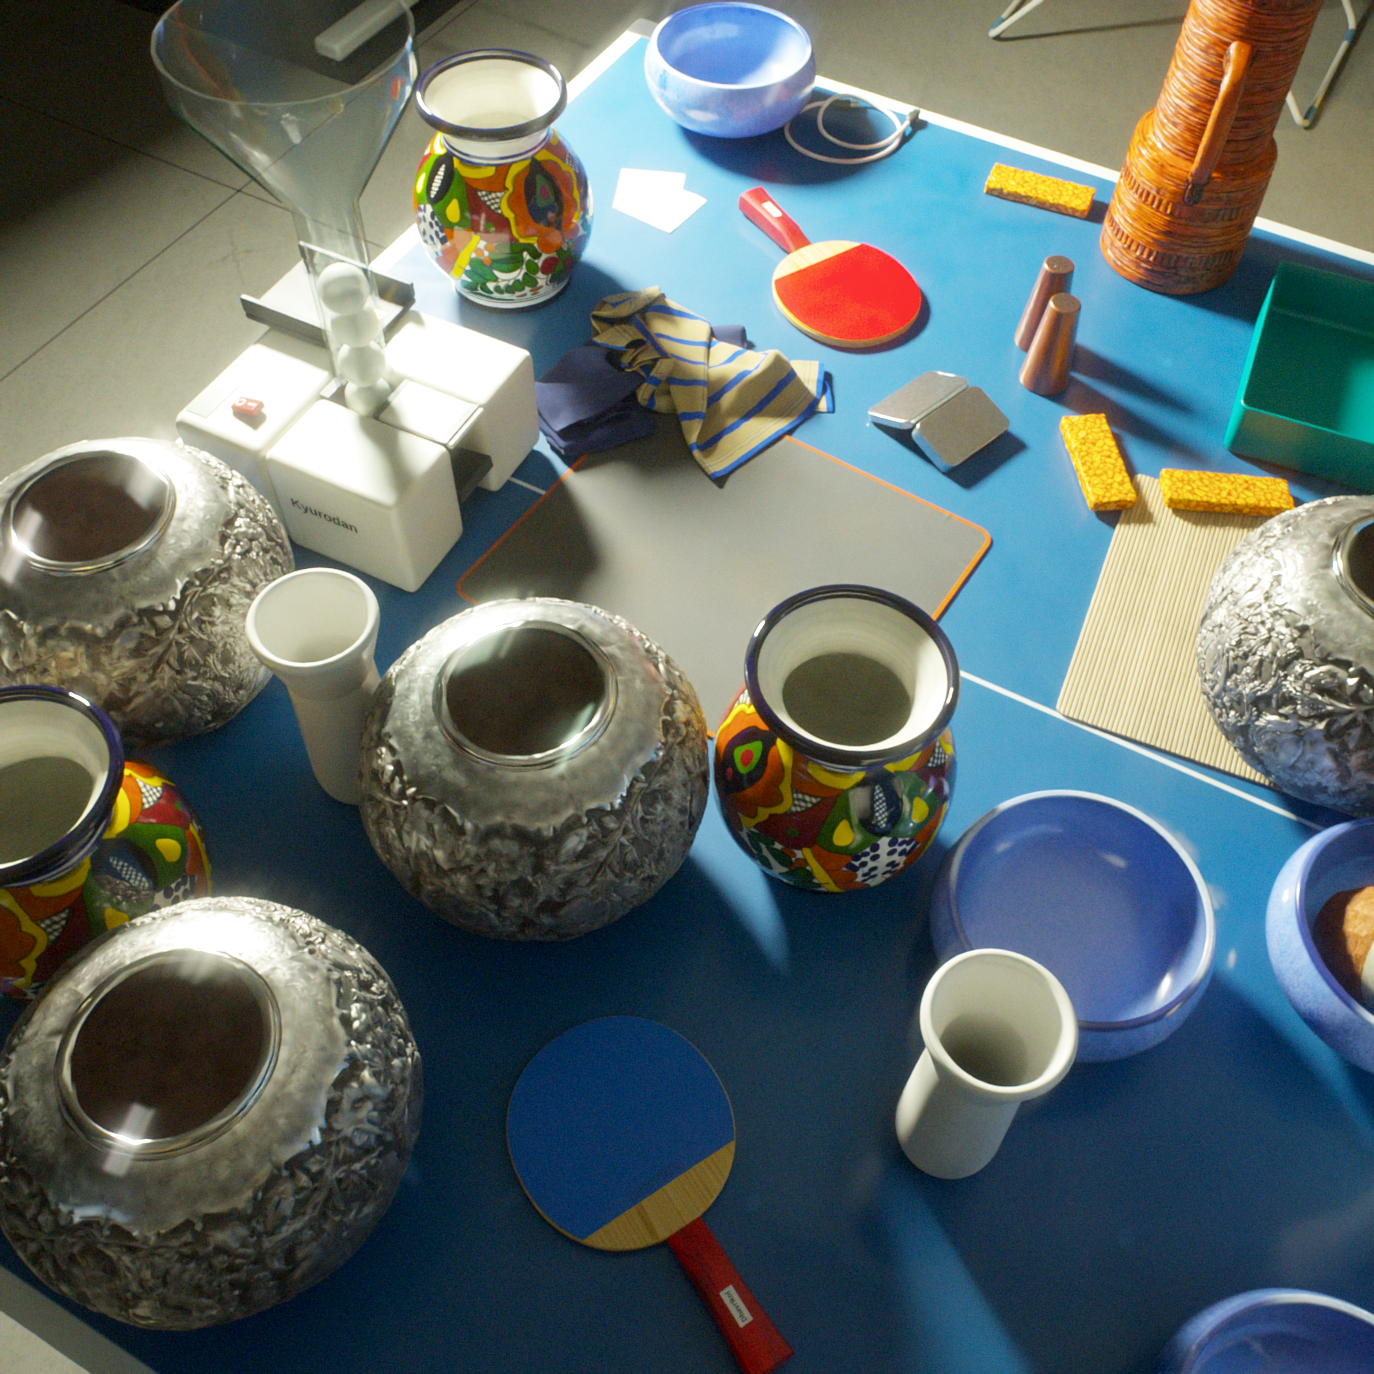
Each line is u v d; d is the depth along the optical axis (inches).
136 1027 36.01
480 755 34.15
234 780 42.78
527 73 52.06
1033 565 48.75
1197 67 51.07
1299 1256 35.38
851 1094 37.53
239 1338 33.61
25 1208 28.97
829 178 61.75
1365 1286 35.00
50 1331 33.59
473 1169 36.10
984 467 51.50
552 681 42.47
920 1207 35.84
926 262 58.46
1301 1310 32.92
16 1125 29.28
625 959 39.65
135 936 31.71
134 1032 36.00
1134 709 45.09
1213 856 42.12
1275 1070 38.23
